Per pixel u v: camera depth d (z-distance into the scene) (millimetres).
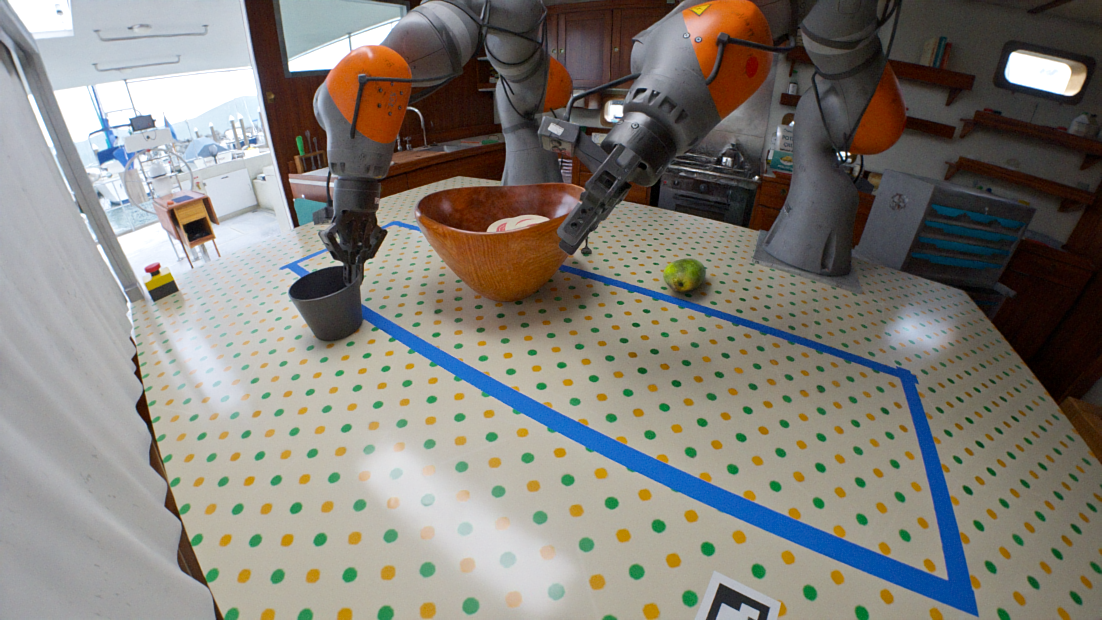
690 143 363
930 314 608
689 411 424
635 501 325
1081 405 353
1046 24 946
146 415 1273
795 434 381
